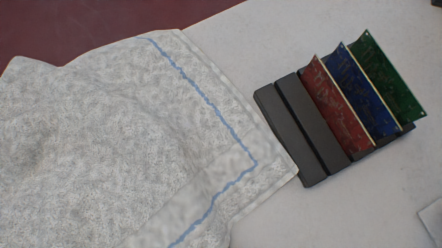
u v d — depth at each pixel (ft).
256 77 1.189
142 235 0.922
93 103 0.990
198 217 0.877
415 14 1.245
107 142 0.997
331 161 1.032
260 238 1.038
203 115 1.135
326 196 1.068
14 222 0.961
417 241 1.019
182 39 1.224
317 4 1.267
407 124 1.058
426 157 1.092
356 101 1.017
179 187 0.895
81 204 0.928
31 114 1.045
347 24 1.239
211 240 0.863
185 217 0.885
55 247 0.835
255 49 1.220
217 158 1.094
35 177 1.077
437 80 1.168
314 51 1.211
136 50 1.187
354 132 0.925
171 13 4.088
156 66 1.191
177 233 0.898
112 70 1.153
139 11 4.110
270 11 1.263
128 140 0.953
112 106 0.988
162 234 0.916
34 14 4.150
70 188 0.945
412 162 1.089
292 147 1.048
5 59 3.982
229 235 0.948
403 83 0.905
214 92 1.164
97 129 0.998
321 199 1.066
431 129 1.119
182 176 0.903
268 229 1.045
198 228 0.869
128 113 0.978
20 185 1.058
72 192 0.937
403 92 0.923
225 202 1.049
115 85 1.123
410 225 1.034
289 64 1.200
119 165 0.981
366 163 1.093
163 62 1.197
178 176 0.900
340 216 1.049
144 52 1.192
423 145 1.104
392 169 1.085
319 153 1.041
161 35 1.235
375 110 0.938
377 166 1.089
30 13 4.156
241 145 1.110
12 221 0.961
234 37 1.236
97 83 1.075
